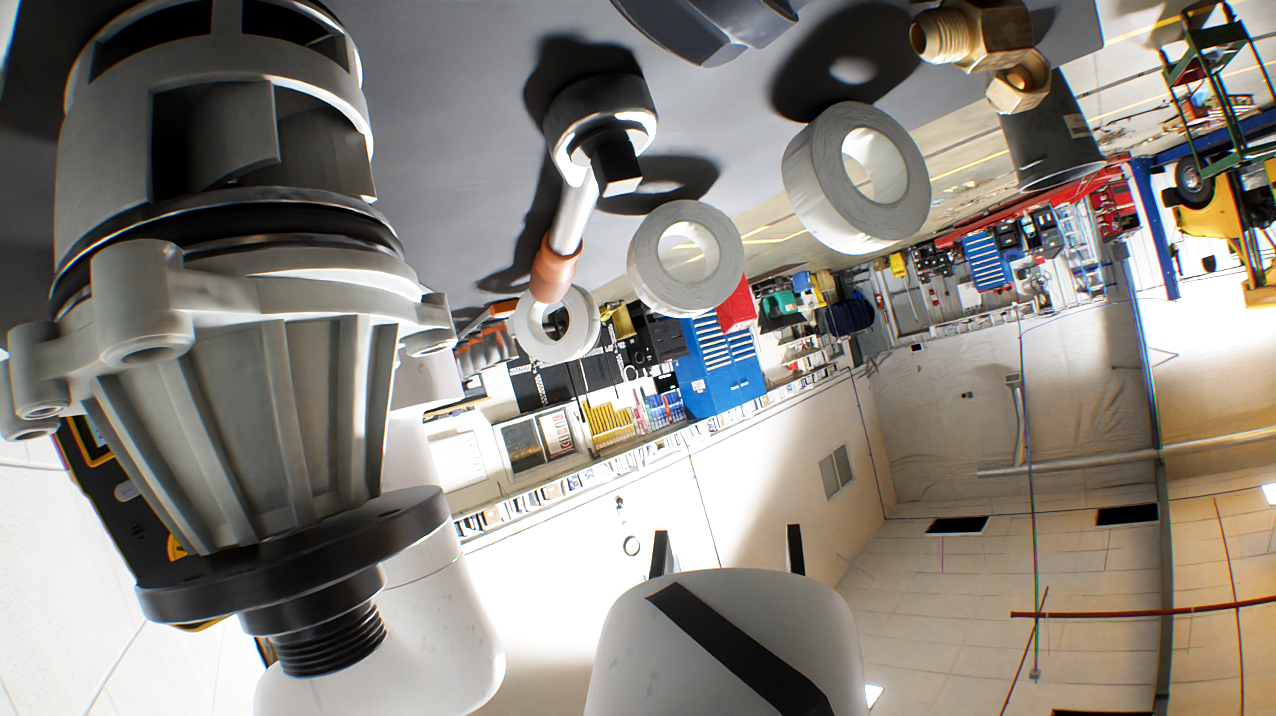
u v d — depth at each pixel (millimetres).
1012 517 10854
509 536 7060
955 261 11594
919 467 13553
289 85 78
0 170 69
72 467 137
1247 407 6965
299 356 80
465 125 159
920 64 188
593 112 150
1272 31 1421
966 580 9566
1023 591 8370
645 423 8904
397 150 159
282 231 72
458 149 174
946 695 7007
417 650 285
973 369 11957
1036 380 10823
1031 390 10951
